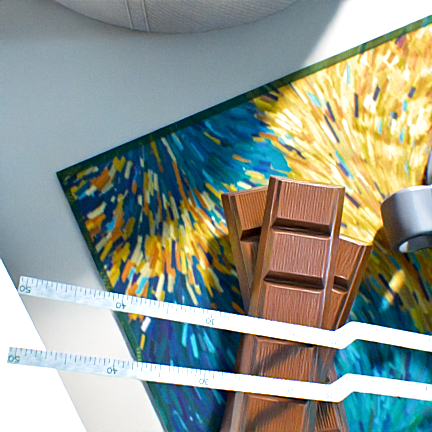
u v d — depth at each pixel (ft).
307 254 1.134
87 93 1.344
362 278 1.258
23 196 1.304
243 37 1.363
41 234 1.289
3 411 1.055
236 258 1.228
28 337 1.127
